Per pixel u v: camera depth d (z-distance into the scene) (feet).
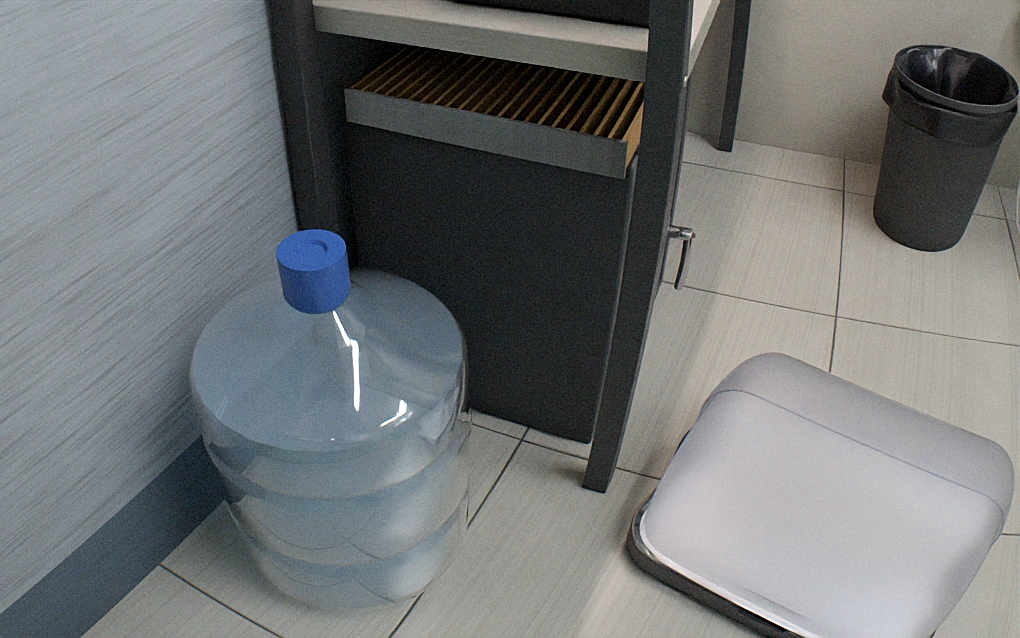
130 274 2.244
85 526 2.144
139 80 2.179
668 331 3.496
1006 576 1.572
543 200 2.579
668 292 3.769
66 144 1.977
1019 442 2.160
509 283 2.803
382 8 2.539
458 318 3.021
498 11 2.429
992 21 3.711
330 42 2.993
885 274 3.519
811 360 3.093
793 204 4.300
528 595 2.265
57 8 1.889
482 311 2.934
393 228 3.016
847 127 4.584
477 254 2.833
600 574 2.297
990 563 1.678
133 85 2.161
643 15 2.182
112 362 2.211
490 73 2.856
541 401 2.957
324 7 2.613
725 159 4.900
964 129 3.184
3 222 1.820
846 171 4.532
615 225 2.457
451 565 2.443
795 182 4.524
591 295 2.617
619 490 2.662
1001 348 2.728
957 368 2.731
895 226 3.731
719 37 4.923
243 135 2.626
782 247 3.937
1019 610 1.377
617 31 2.198
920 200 3.526
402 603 2.298
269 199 2.807
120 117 2.135
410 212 2.934
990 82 3.528
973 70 3.653
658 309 3.660
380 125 2.736
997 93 3.455
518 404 3.036
